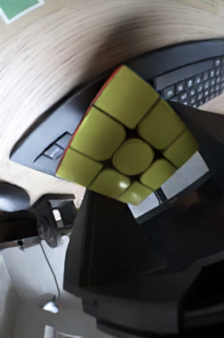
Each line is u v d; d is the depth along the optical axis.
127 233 0.070
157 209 0.322
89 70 0.075
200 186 0.297
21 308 0.410
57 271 0.553
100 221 0.060
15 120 0.078
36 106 0.080
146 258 0.070
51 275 0.553
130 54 0.072
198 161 0.513
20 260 0.657
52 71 0.063
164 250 0.277
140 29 0.051
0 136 0.080
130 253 0.063
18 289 0.572
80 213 0.061
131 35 0.055
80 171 0.053
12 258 0.690
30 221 0.244
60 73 0.067
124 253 0.060
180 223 0.288
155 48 0.070
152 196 0.542
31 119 0.088
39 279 0.562
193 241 0.258
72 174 0.054
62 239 0.479
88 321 0.327
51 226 0.204
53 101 0.085
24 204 0.161
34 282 0.563
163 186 0.539
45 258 0.558
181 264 0.246
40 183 0.180
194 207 0.287
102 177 0.056
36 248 0.644
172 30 0.051
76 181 0.056
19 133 0.091
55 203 0.272
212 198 0.274
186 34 0.054
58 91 0.080
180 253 0.259
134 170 0.056
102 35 0.051
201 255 0.233
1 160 0.101
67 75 0.071
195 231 0.265
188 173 0.515
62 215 0.287
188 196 0.302
